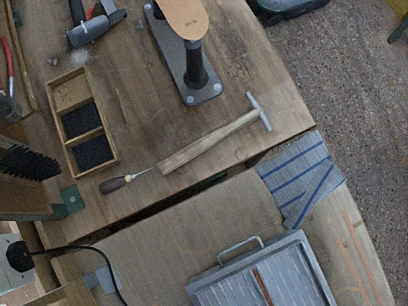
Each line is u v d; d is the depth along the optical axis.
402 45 1.777
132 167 0.802
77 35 0.799
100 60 0.839
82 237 0.779
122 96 0.826
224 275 0.663
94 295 0.759
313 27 1.780
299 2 1.591
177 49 0.831
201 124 0.817
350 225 0.784
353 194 1.655
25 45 0.847
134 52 0.842
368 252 0.777
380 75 1.747
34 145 0.808
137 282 0.765
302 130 0.817
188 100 0.810
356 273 0.768
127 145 0.809
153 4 0.793
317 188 0.775
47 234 0.686
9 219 0.539
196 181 0.799
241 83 0.832
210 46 0.845
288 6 1.589
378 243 1.621
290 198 0.793
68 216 0.785
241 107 0.824
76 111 0.803
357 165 1.676
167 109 0.822
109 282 0.760
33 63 0.839
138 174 0.793
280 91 0.830
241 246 0.779
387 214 1.641
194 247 0.778
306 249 0.625
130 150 0.808
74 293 0.583
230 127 0.797
